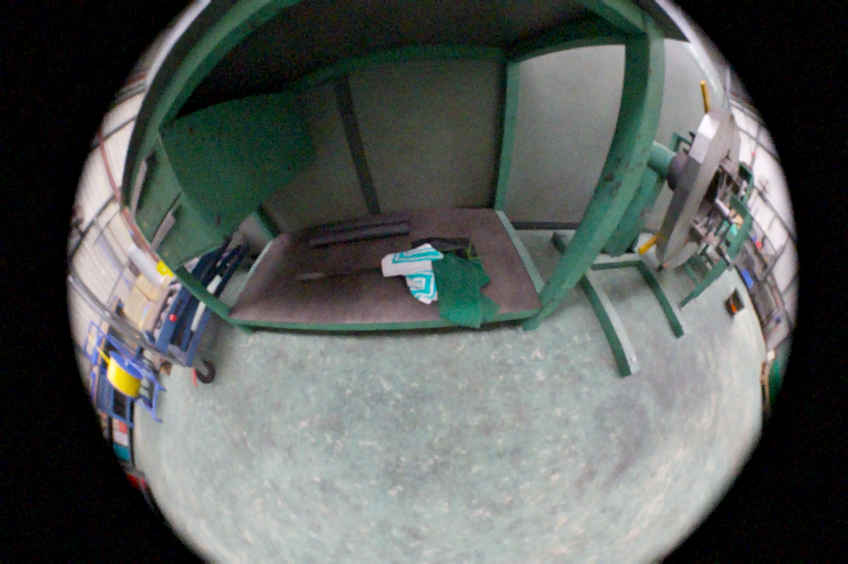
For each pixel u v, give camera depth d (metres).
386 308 0.486
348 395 0.477
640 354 0.416
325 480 0.281
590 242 0.257
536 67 0.327
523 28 0.135
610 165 0.171
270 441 0.329
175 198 0.103
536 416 0.395
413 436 0.397
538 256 0.807
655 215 0.748
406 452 0.366
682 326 0.355
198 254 0.214
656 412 0.240
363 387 0.495
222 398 0.382
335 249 0.679
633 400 0.320
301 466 0.297
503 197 0.731
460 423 0.415
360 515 0.213
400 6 0.089
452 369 0.522
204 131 0.102
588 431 0.318
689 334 0.346
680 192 0.155
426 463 0.343
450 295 0.481
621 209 0.195
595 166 0.604
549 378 0.462
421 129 0.553
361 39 0.191
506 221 0.721
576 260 0.302
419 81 0.411
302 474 0.278
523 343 0.551
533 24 0.107
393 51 0.292
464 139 0.586
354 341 0.601
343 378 0.513
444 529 0.191
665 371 0.320
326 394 0.475
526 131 0.541
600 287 0.587
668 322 0.446
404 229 0.664
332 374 0.521
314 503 0.211
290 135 0.374
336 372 0.526
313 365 0.539
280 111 0.297
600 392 0.387
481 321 0.460
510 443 0.357
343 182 0.692
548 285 0.414
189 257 0.215
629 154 0.129
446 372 0.518
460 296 0.485
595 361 0.460
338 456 0.344
